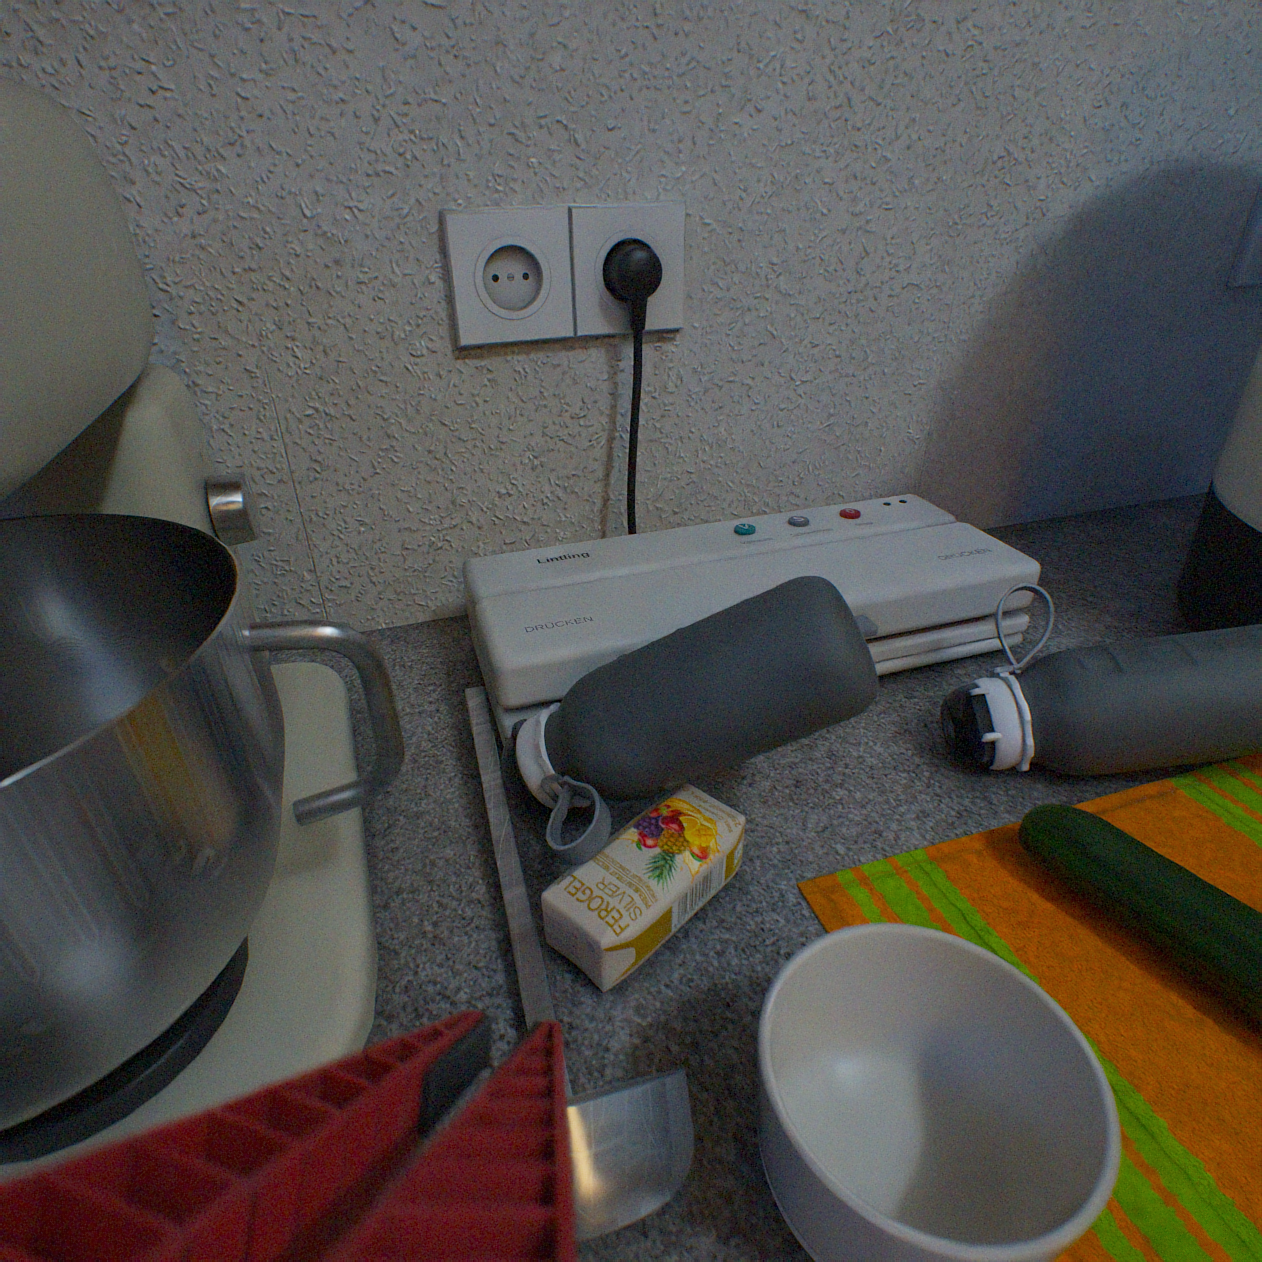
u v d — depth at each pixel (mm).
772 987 246
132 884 192
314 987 299
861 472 679
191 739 204
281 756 260
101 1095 252
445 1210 72
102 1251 66
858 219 567
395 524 578
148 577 309
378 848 411
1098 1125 212
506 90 465
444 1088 121
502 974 343
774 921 364
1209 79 593
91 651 328
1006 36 534
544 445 582
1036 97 561
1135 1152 270
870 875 383
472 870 396
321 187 461
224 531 393
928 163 562
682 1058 308
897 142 548
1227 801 419
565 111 479
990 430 698
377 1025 323
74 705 332
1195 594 548
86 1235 67
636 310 521
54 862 174
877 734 483
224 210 453
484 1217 72
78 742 173
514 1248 72
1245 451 494
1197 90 595
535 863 399
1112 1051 302
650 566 533
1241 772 439
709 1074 302
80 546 305
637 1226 258
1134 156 607
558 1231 70
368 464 550
